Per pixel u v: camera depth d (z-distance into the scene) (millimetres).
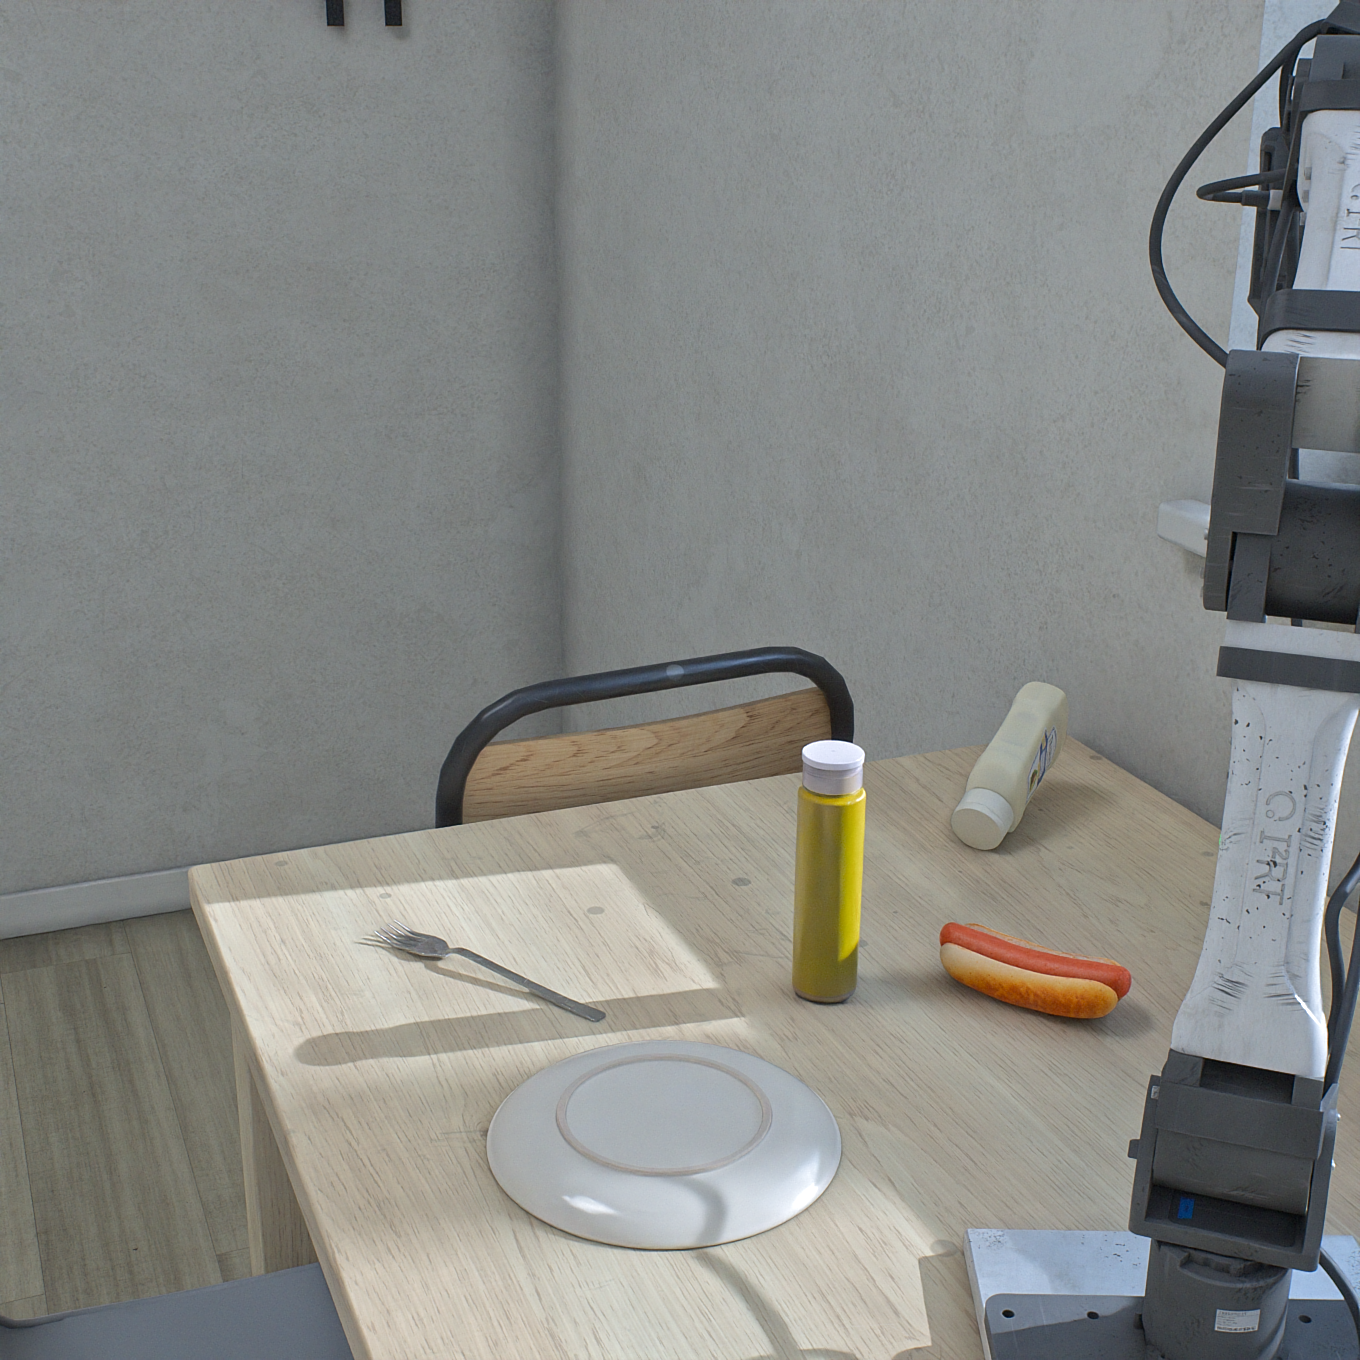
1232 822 833
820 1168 1030
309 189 2667
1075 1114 1096
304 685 2904
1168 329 1481
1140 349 1517
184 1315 1333
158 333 2653
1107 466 1580
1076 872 1398
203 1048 2556
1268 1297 831
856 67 1897
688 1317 926
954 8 1713
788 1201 1003
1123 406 1548
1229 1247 833
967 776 1567
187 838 2912
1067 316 1607
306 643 2883
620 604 2756
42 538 2684
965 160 1728
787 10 2024
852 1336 914
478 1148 1060
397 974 1246
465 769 1474
